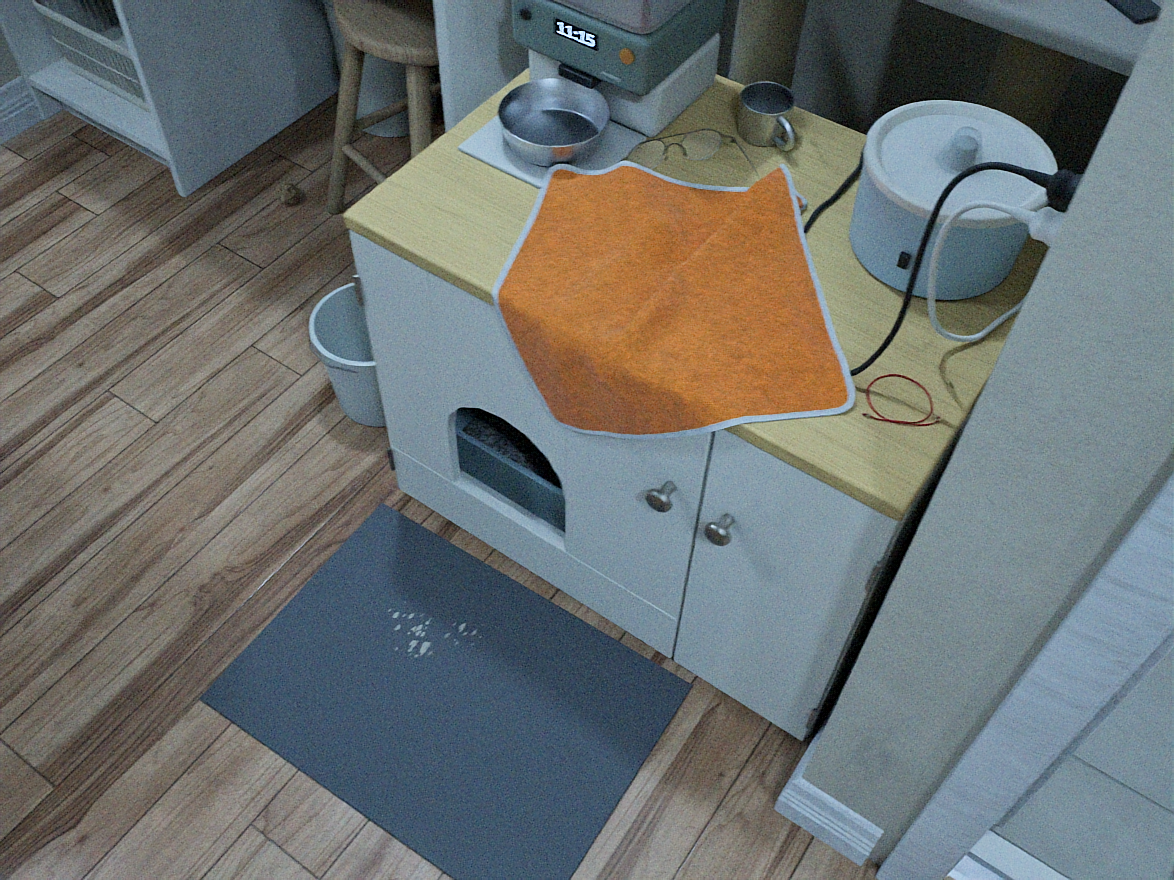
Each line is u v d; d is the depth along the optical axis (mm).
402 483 1649
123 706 1472
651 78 1248
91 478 1698
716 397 1085
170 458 1724
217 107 2061
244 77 2082
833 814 1329
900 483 1031
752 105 1351
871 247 1177
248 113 2134
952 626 963
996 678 975
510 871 1347
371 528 1646
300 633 1538
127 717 1463
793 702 1382
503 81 1541
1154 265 632
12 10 2071
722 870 1357
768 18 1514
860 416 1079
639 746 1447
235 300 1937
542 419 1291
